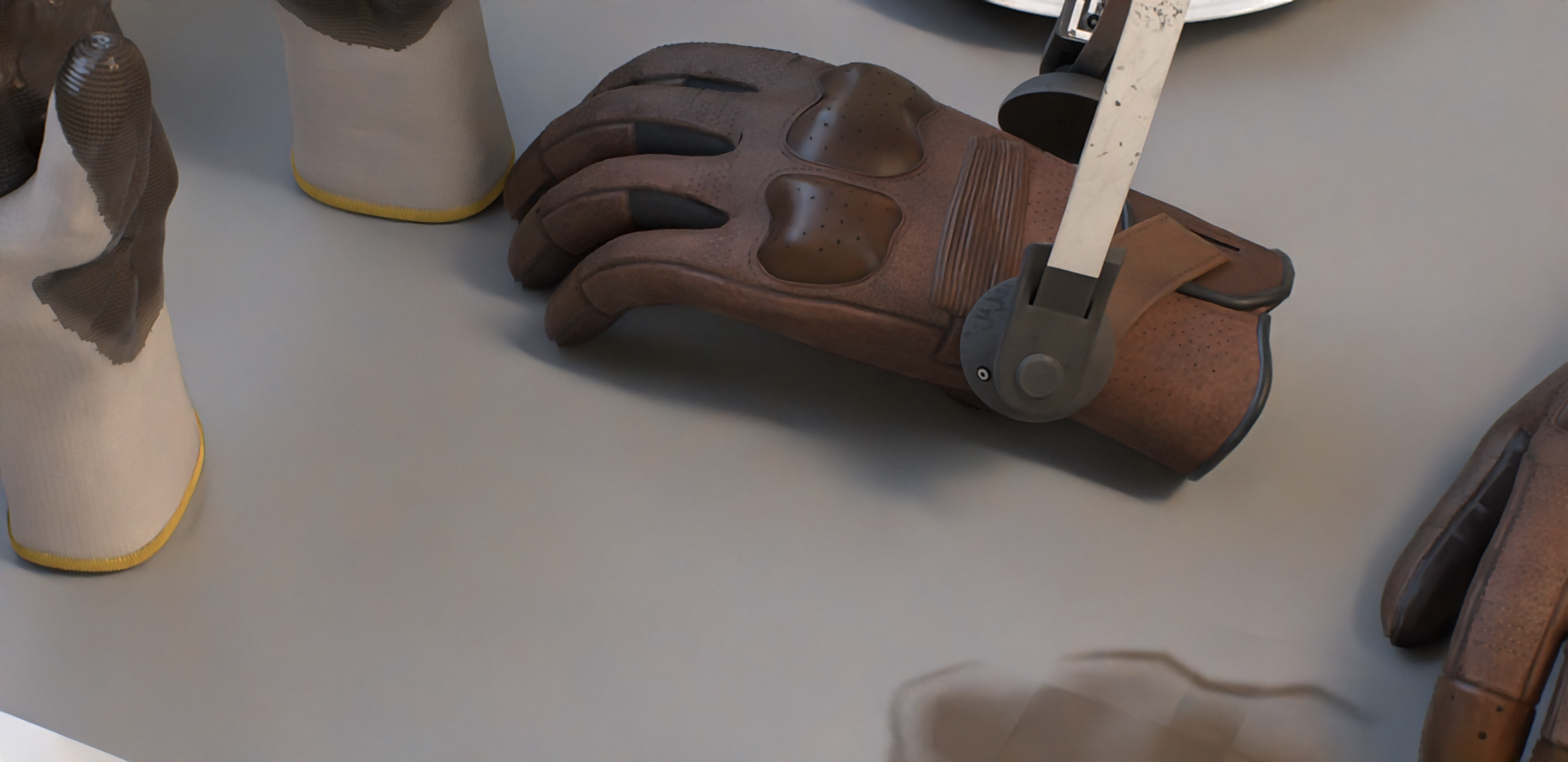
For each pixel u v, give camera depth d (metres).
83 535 0.890
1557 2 1.076
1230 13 1.040
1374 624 0.886
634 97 0.954
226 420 0.944
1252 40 1.064
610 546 0.908
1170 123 1.035
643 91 0.956
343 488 0.924
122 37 0.767
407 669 0.876
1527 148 1.024
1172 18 0.820
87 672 0.877
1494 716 0.818
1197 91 1.046
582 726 0.862
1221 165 1.020
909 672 0.874
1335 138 1.029
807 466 0.929
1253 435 0.937
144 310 0.878
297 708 0.867
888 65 1.056
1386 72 1.052
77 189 0.775
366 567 0.903
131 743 0.859
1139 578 0.898
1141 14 0.820
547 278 0.970
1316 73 1.052
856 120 0.924
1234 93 1.045
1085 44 0.956
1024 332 0.872
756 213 0.918
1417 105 1.040
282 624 0.888
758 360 0.960
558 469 0.929
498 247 0.996
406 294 0.981
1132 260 0.908
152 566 0.904
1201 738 0.856
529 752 0.856
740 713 0.865
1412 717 0.863
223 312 0.976
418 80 0.970
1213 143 1.028
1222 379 0.896
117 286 0.830
